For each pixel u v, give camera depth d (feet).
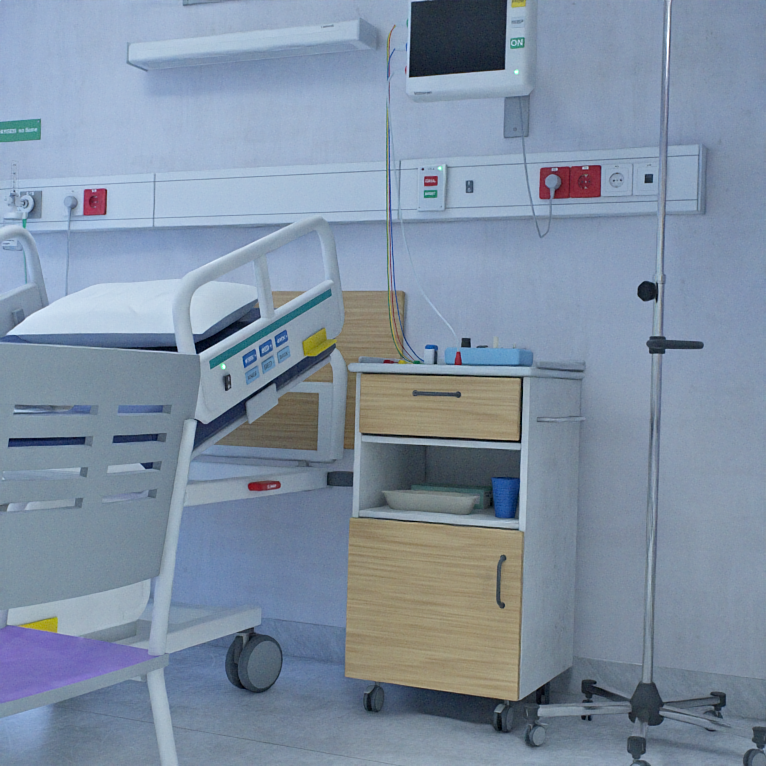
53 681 4.875
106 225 12.987
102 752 8.875
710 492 10.544
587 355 11.008
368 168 11.718
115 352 4.631
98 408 4.613
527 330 11.245
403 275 11.768
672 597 10.667
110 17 13.243
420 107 11.717
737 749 9.433
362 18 11.985
